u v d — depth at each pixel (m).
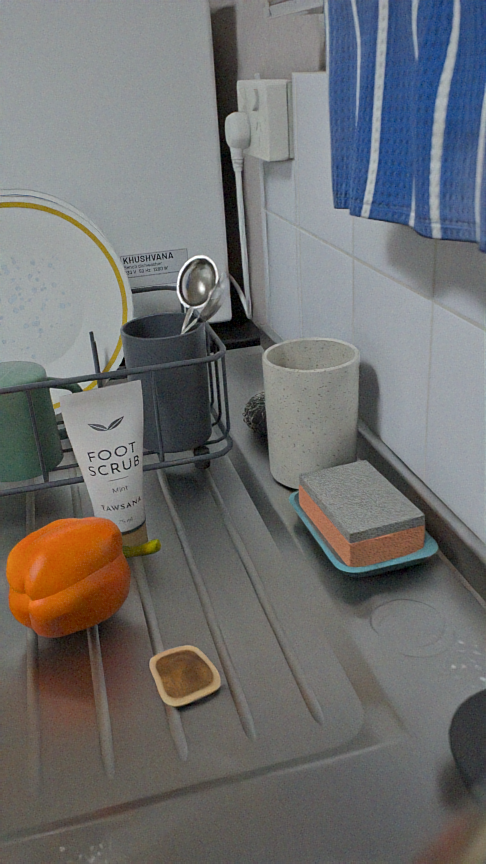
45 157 0.911
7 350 0.806
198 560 0.604
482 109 0.351
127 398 0.574
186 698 0.468
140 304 1.014
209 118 0.939
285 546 0.608
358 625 0.512
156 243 0.986
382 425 0.674
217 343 0.709
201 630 0.529
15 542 0.645
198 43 0.901
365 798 0.393
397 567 0.553
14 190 0.837
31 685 0.488
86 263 0.803
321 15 0.660
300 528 0.622
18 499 0.710
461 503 0.553
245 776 0.412
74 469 0.753
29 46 0.860
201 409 0.714
